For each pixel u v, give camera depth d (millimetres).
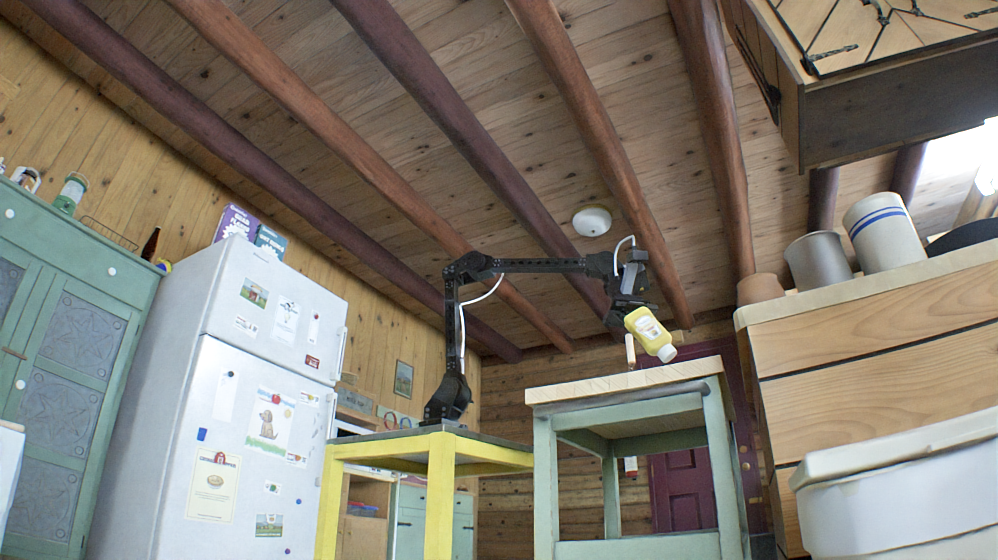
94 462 1448
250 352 1922
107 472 1684
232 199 2869
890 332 686
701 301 4164
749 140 2485
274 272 2138
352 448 1110
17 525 1119
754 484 3395
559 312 4342
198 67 2070
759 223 3143
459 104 2212
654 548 795
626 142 2548
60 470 1327
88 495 1383
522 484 4367
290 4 1833
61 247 1535
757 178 2748
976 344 595
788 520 639
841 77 1021
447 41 2028
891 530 331
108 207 2097
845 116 1117
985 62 893
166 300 2080
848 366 701
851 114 1109
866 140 1183
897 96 1036
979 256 644
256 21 1888
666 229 3228
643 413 936
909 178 2430
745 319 833
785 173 2696
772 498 966
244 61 1890
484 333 4451
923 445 343
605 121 2258
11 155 1655
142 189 2300
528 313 4028
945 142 2341
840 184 2752
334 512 1085
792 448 690
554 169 2742
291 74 2075
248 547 1606
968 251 659
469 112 2289
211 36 1762
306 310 2262
